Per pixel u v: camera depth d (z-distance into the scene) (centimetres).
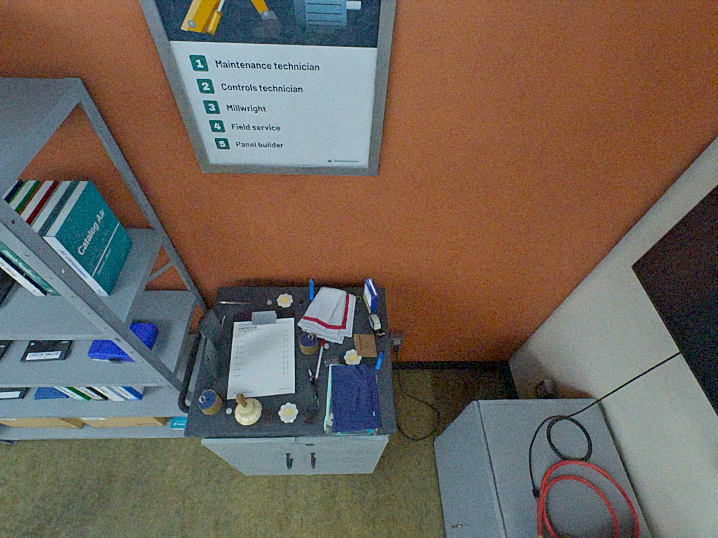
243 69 84.5
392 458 202.9
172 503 186.2
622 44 82.7
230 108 92.0
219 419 114.9
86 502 184.9
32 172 106.9
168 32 78.1
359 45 81.0
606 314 145.1
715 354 93.8
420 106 93.5
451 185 114.6
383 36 79.0
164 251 136.9
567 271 153.4
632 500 125.7
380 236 133.0
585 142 103.2
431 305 173.0
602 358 147.1
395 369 233.1
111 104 91.1
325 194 116.4
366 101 91.4
